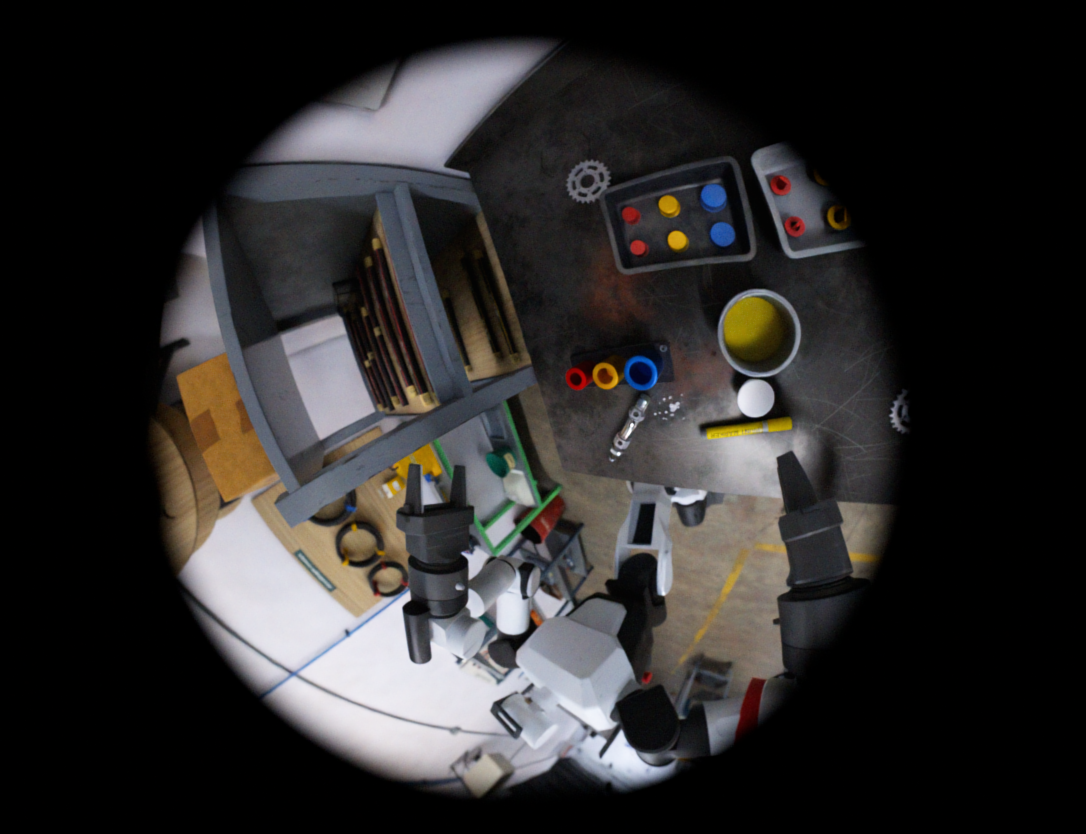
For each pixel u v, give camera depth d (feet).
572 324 1.219
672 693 9.397
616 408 1.276
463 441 5.700
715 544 3.991
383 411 2.734
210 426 0.510
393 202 0.902
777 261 0.469
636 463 1.335
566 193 0.848
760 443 0.788
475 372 2.635
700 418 0.970
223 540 1.836
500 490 6.557
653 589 1.691
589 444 1.518
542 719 0.793
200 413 0.477
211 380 0.518
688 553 4.604
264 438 0.578
